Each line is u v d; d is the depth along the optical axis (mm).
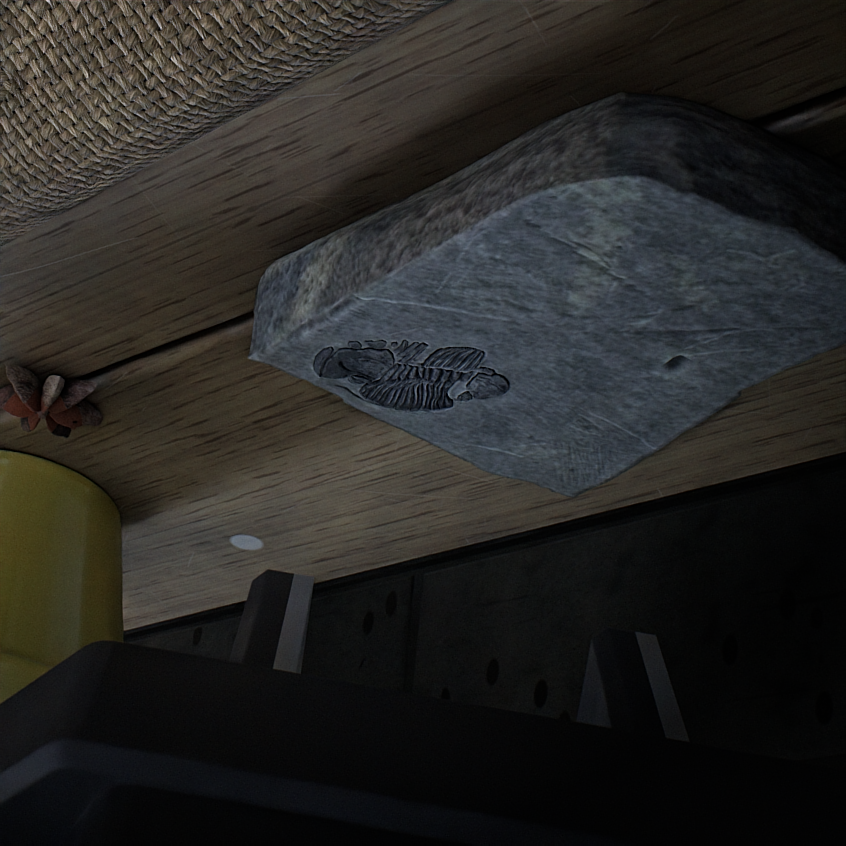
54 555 514
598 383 404
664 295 373
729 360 389
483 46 365
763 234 352
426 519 529
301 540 552
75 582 514
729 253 359
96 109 364
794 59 354
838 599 1204
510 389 411
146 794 193
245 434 505
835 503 1243
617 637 270
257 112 392
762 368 390
